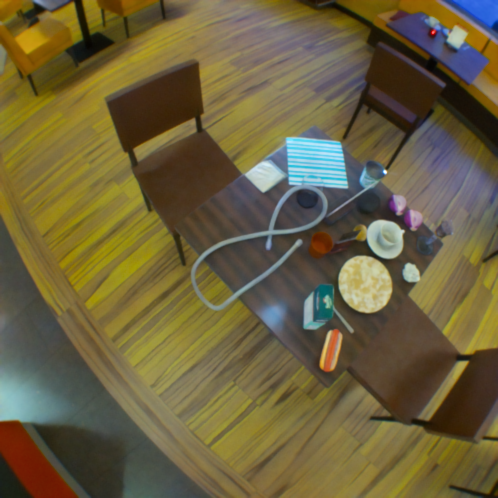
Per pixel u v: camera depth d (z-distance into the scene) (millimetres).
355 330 1011
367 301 1043
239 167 2102
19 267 1691
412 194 2169
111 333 1626
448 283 1930
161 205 1433
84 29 2320
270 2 3079
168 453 1413
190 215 1110
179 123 1483
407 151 2328
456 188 2252
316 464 1455
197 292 1097
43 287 1668
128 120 1280
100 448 1368
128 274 1763
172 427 1473
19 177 1931
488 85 2225
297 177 1210
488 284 1959
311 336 992
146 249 1830
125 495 1276
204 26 2752
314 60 2653
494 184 2342
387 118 1928
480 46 2197
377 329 1018
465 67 1769
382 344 1284
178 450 1426
